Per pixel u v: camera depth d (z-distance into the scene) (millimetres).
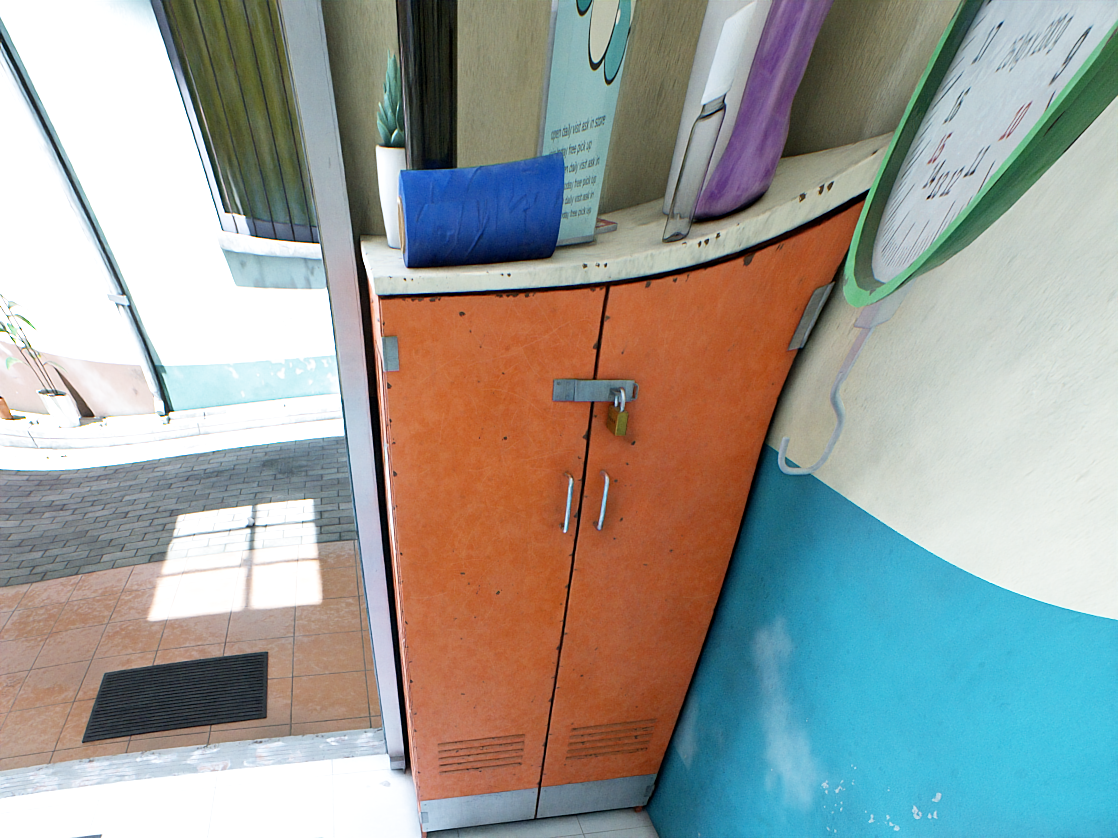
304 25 978
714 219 941
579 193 934
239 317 4414
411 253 865
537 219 873
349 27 1036
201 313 4382
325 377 4792
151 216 4143
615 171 1137
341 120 1062
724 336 959
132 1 3879
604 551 1240
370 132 1069
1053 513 709
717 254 893
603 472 1103
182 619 2761
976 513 765
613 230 1026
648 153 1138
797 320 969
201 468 4099
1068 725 693
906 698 889
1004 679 740
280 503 3594
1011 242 796
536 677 1461
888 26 1001
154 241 4191
